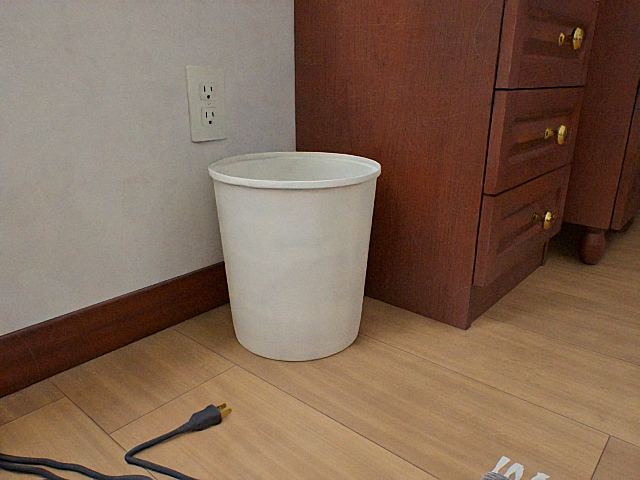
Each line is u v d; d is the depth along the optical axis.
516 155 0.771
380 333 0.791
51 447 0.545
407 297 0.861
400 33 0.751
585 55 0.915
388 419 0.593
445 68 0.718
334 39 0.832
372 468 0.519
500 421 0.591
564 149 0.942
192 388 0.649
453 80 0.714
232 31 0.789
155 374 0.679
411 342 0.765
